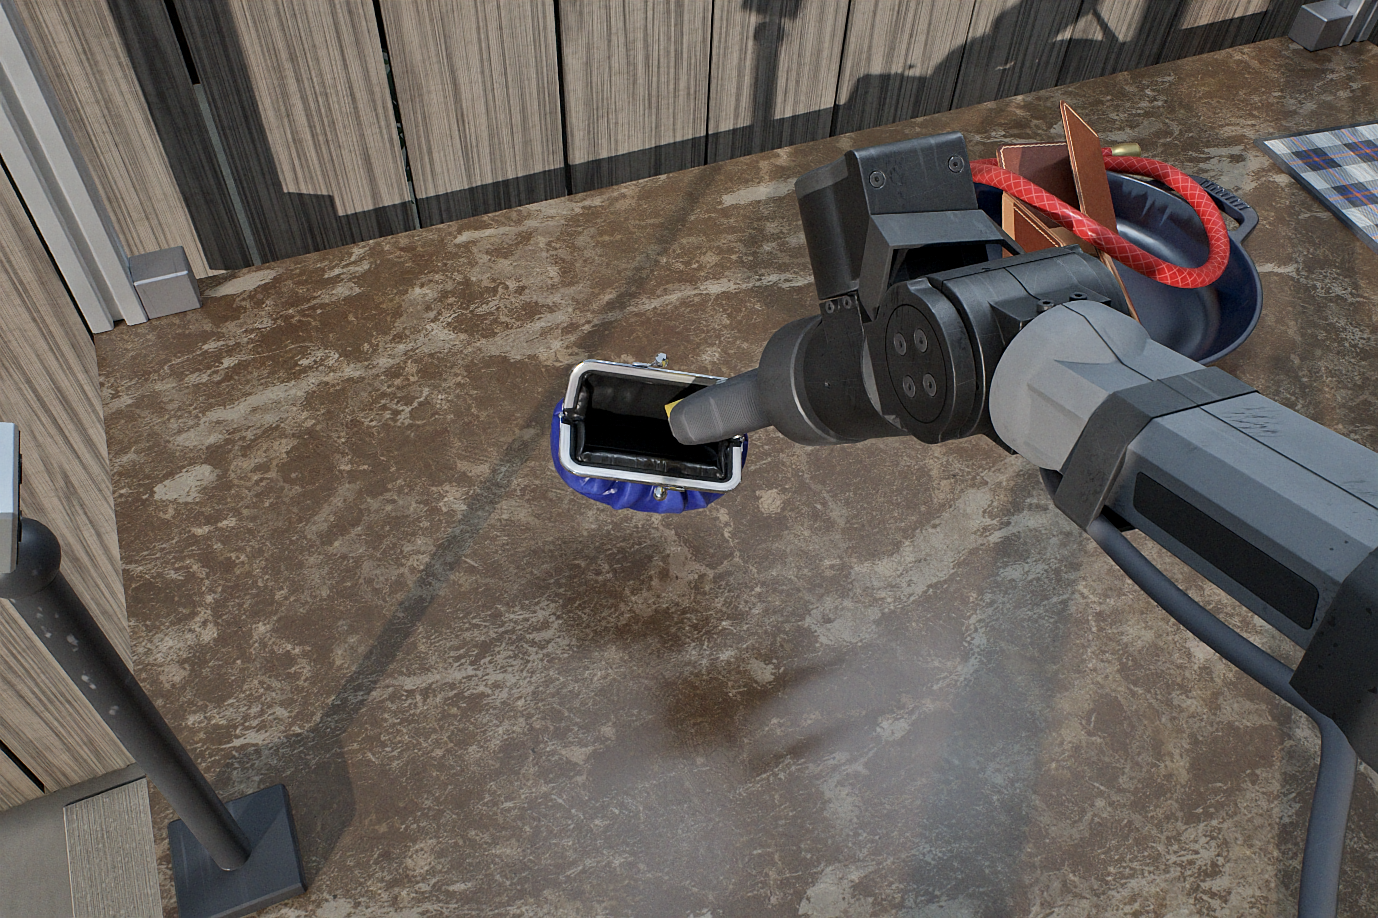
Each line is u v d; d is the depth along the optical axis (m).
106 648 0.407
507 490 0.734
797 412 0.492
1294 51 1.162
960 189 0.421
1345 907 0.567
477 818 0.585
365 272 0.879
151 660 0.642
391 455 0.752
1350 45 1.174
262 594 0.674
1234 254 0.868
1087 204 0.853
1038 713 0.636
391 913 0.551
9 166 0.710
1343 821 0.231
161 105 0.842
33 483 1.040
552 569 0.693
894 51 1.109
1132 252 0.777
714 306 0.864
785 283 0.885
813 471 0.753
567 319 0.849
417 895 0.557
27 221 0.861
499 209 1.043
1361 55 1.160
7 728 1.267
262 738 0.611
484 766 0.604
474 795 0.593
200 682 0.633
